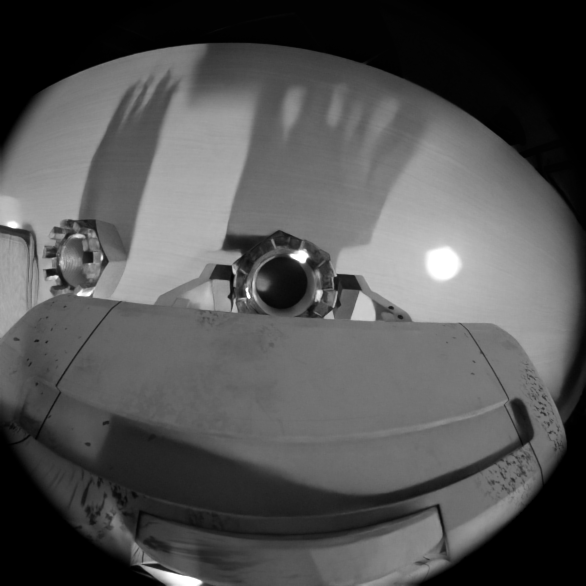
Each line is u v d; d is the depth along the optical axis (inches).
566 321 7.02
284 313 4.61
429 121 5.00
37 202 4.04
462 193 5.33
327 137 4.82
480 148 5.26
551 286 6.38
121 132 4.22
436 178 5.20
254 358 2.12
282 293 5.13
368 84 4.71
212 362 2.02
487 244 5.60
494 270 5.74
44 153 3.83
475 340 2.55
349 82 4.67
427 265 5.42
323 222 5.04
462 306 5.70
